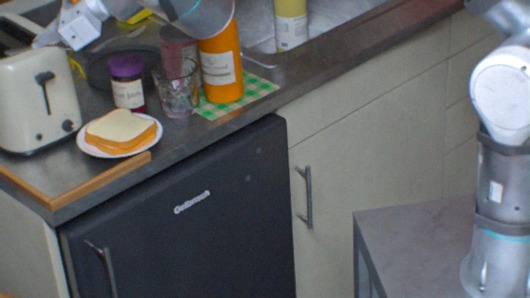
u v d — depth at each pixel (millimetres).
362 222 1730
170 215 1896
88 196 1730
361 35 2207
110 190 1762
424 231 1697
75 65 2164
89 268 1794
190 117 1937
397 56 2311
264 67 2102
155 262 1913
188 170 1895
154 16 2355
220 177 1959
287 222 2170
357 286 1810
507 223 1456
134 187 1853
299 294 2374
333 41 2189
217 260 2045
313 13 2634
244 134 1994
